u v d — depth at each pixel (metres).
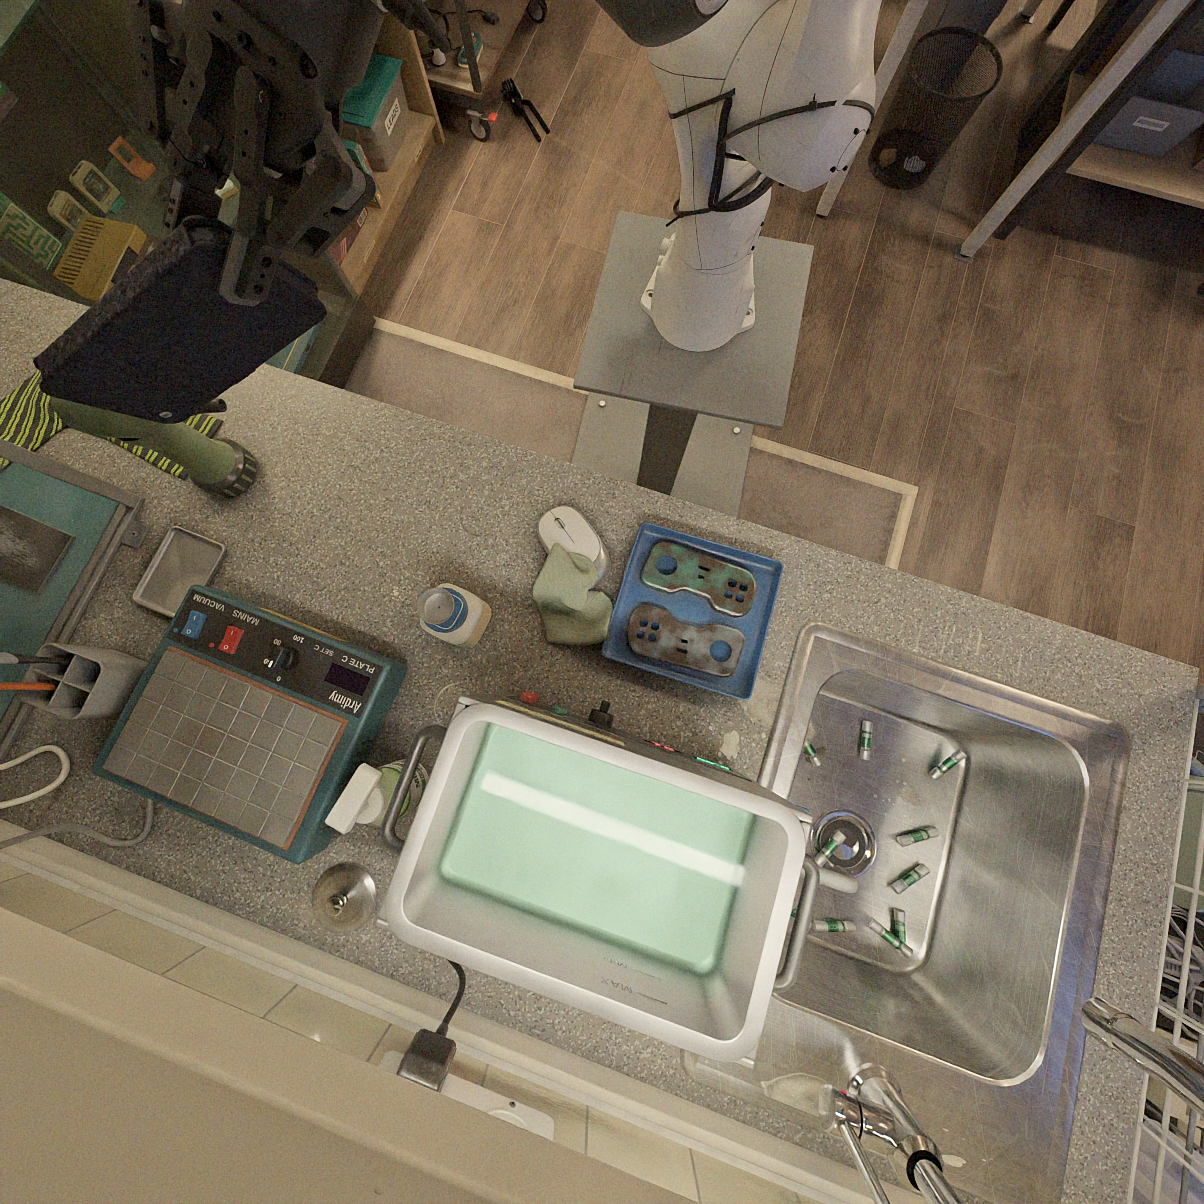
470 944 0.350
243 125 0.247
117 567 0.618
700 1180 0.444
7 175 1.001
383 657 0.560
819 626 0.594
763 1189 0.457
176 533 0.623
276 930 0.543
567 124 1.791
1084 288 1.653
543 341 1.635
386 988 0.518
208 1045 0.116
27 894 0.494
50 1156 0.108
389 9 0.225
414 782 0.520
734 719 0.579
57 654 0.542
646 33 0.264
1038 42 1.840
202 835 0.561
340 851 0.557
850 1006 0.559
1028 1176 0.496
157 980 0.128
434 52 1.609
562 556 0.568
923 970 0.672
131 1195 0.107
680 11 0.250
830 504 1.526
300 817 0.503
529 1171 0.114
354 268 1.586
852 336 1.628
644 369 0.827
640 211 1.722
